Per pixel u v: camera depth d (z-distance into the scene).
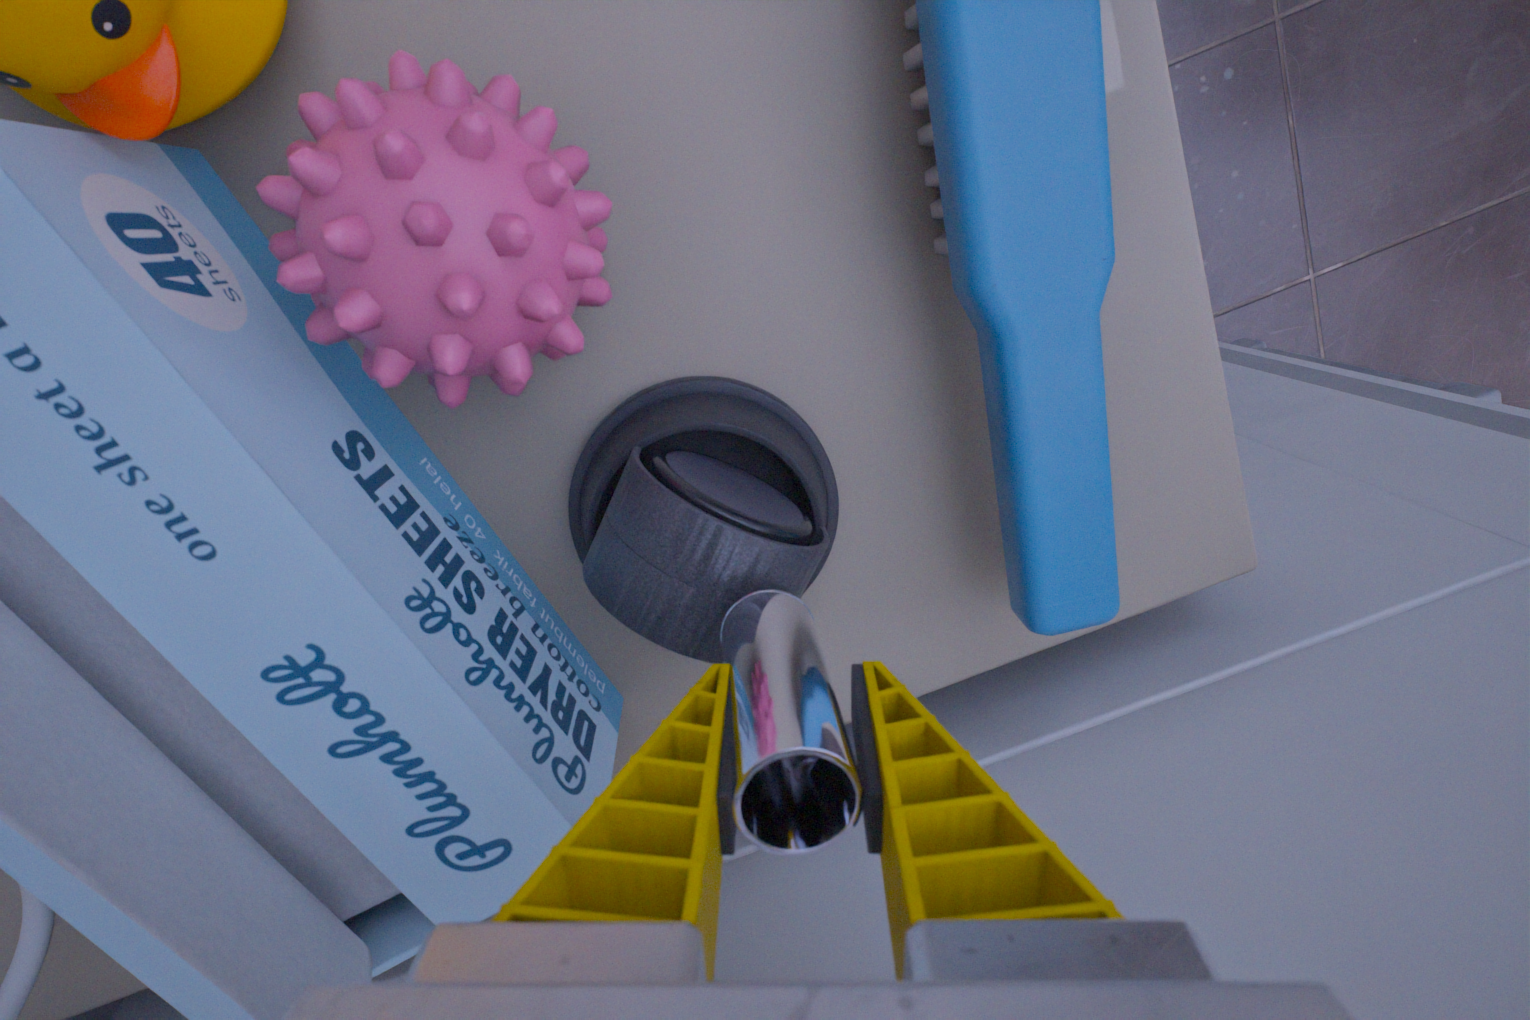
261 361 0.156
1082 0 0.147
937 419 0.210
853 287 0.197
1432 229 1.002
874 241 0.194
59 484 0.138
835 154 0.186
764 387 0.204
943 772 0.112
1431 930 0.154
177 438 0.137
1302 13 0.908
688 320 0.197
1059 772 0.224
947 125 0.156
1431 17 0.919
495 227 0.135
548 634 0.209
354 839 0.167
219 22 0.150
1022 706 0.251
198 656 0.151
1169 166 0.193
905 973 0.083
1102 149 0.157
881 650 0.232
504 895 0.175
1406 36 0.924
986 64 0.150
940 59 0.152
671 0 0.174
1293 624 0.238
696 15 0.175
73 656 0.161
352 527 0.155
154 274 0.141
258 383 0.152
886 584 0.225
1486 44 0.933
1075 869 0.091
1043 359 0.170
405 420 0.199
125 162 0.150
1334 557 0.257
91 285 0.128
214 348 0.145
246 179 0.180
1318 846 0.177
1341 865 0.172
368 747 0.160
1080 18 0.148
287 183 0.139
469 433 0.202
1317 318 1.031
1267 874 0.176
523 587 0.210
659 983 0.063
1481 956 0.147
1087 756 0.225
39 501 0.139
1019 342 0.168
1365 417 0.329
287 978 0.137
